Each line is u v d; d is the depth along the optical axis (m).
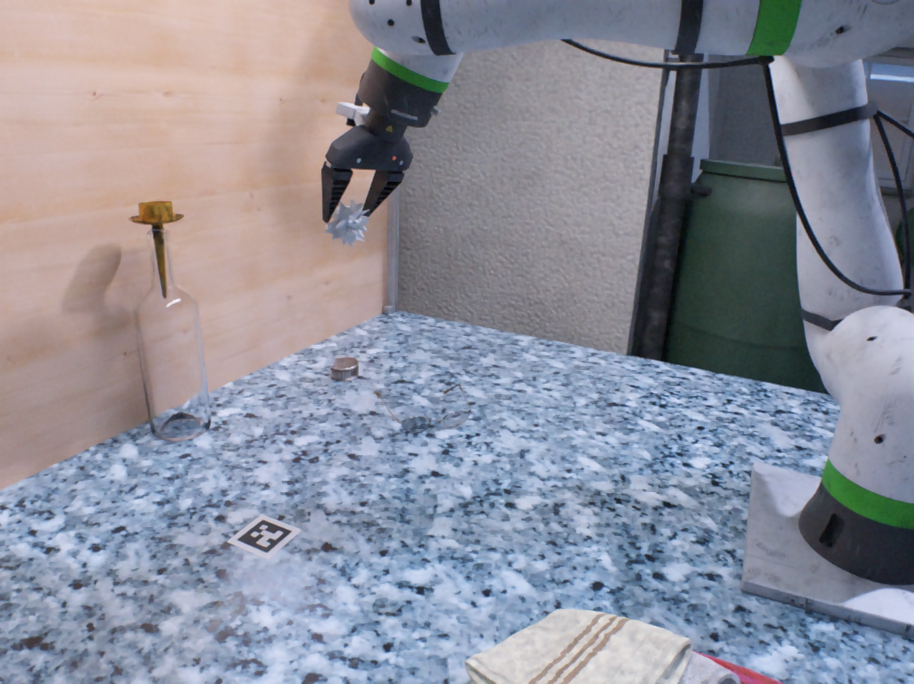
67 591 0.562
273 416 0.942
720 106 3.276
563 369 1.172
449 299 1.934
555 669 0.465
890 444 0.566
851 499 0.608
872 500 0.589
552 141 1.641
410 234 1.929
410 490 0.769
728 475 0.825
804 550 0.646
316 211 1.175
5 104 0.631
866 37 0.477
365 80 0.740
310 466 0.811
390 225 1.409
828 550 0.627
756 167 1.534
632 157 1.559
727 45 0.519
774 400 1.068
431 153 1.814
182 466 0.793
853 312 0.699
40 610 0.535
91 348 0.799
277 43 0.991
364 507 0.730
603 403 1.034
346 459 0.832
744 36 0.503
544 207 1.707
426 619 0.565
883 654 0.521
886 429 0.567
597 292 1.709
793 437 0.935
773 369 1.624
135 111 0.786
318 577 0.612
